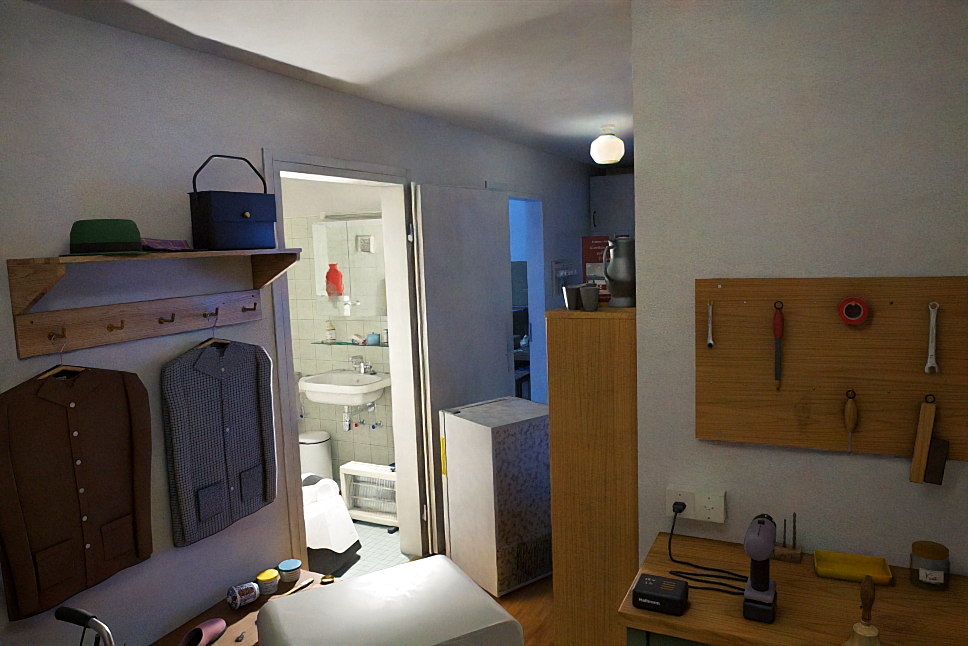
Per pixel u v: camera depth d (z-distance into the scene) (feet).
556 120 12.998
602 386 6.392
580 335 6.431
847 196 5.130
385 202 11.588
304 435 15.795
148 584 7.114
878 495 5.269
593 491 6.555
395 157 11.233
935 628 4.378
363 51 7.918
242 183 8.233
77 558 6.189
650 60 5.662
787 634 4.402
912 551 4.954
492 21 7.022
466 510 10.998
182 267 7.463
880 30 4.906
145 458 6.747
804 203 5.269
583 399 6.492
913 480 4.981
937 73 4.781
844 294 5.138
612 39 7.813
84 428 6.213
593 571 6.653
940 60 4.764
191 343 7.588
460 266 12.497
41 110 6.044
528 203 17.342
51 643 6.180
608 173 22.451
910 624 4.440
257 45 7.505
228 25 6.795
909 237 4.979
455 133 13.087
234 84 8.087
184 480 7.184
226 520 7.778
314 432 15.955
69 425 6.075
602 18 7.050
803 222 5.288
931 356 4.847
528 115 12.375
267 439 8.295
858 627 4.122
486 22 7.047
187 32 6.949
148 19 6.506
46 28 6.064
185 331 7.443
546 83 9.901
